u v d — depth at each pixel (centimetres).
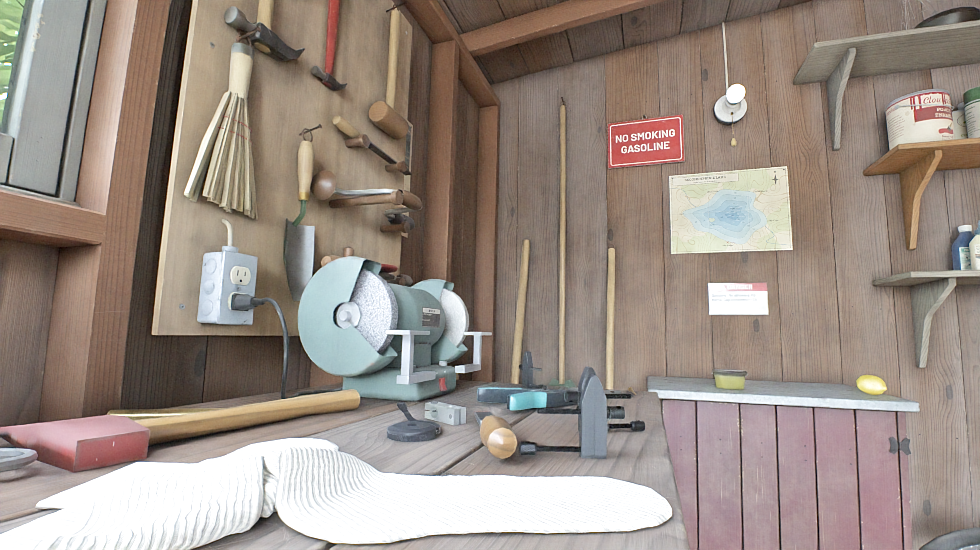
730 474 119.8
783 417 117.2
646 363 169.7
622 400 76.6
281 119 77.7
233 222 68.2
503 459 39.3
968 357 136.9
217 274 61.6
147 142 57.2
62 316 53.1
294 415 53.5
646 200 176.9
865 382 119.2
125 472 31.2
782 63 165.7
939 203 144.2
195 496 23.8
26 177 50.1
